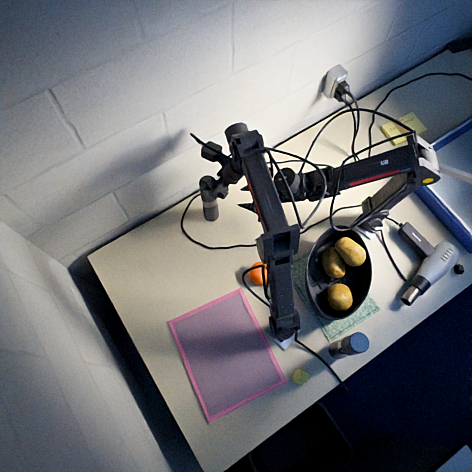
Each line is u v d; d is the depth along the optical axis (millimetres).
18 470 464
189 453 1449
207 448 1063
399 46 1376
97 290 1576
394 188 1043
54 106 751
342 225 1188
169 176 1198
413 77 1538
